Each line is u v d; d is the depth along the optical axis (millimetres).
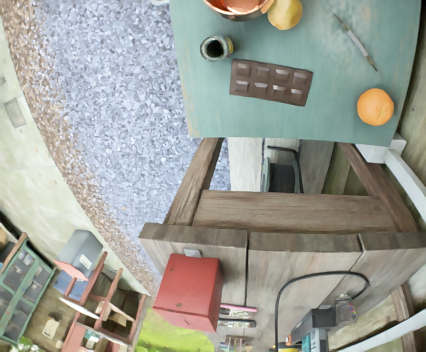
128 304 2946
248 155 869
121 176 1352
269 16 214
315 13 221
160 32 734
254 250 284
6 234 2208
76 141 1190
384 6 181
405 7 168
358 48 241
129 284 2848
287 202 387
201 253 307
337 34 235
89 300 2149
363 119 287
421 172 321
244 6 232
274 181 698
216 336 791
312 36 247
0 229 2100
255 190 992
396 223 312
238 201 399
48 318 2498
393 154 347
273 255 286
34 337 2265
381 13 191
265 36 260
